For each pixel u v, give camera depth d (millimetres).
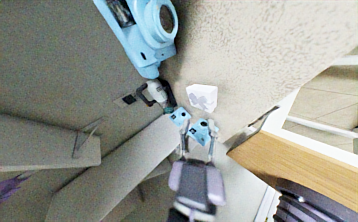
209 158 95
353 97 495
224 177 927
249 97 157
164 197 918
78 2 229
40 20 210
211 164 86
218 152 1113
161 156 498
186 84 282
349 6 58
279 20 81
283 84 111
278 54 96
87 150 355
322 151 180
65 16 228
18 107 257
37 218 509
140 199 868
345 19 62
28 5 193
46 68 252
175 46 197
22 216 444
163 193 943
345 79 473
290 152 217
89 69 311
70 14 231
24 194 394
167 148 525
